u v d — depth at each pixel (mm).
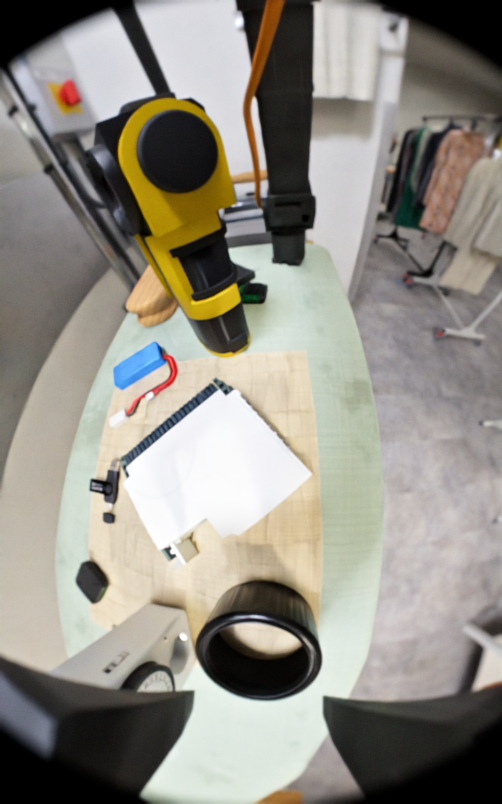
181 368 234
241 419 151
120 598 127
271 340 231
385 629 510
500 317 1133
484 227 474
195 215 88
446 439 872
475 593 434
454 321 1201
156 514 128
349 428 174
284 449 136
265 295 258
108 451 202
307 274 281
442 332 1083
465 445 823
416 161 684
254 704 64
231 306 164
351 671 72
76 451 212
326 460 166
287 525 147
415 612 510
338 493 152
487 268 718
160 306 263
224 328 187
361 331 1285
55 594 219
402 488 832
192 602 124
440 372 1048
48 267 260
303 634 73
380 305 1373
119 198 60
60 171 130
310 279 274
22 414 252
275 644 98
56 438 333
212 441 147
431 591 540
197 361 234
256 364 219
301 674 65
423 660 338
